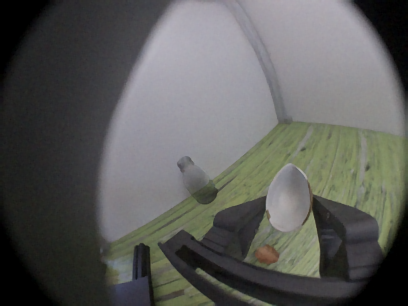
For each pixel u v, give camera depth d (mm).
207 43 293
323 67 187
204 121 364
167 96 301
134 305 72
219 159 423
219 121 385
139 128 293
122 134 276
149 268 186
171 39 250
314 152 251
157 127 313
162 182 358
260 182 301
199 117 354
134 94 263
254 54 372
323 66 185
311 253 86
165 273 171
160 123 313
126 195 317
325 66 178
